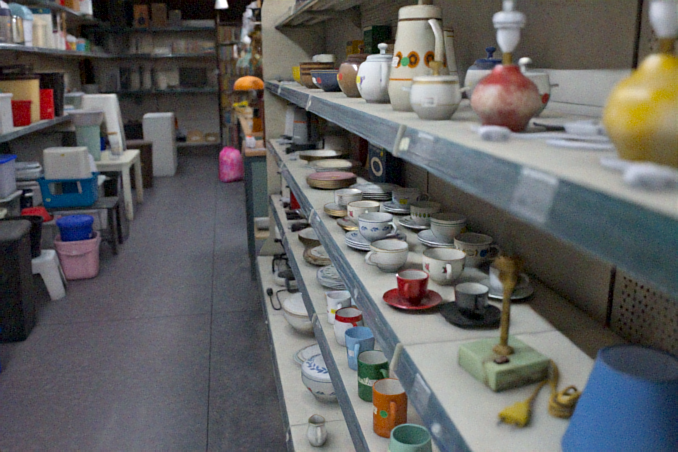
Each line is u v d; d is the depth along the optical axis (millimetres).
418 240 1606
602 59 1039
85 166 4612
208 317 3551
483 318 1096
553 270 1244
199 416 2541
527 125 827
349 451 1989
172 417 2534
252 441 2369
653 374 729
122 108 10222
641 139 510
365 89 1433
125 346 3186
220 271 4345
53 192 4595
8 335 3207
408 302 1164
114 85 9691
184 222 5718
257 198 5684
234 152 7661
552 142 682
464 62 1641
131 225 5630
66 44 7129
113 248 4717
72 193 4839
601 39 1038
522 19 788
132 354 3096
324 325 1960
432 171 763
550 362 943
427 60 1148
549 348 989
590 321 1090
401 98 1176
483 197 614
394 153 922
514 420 775
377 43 2328
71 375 2883
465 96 1649
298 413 2213
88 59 10022
